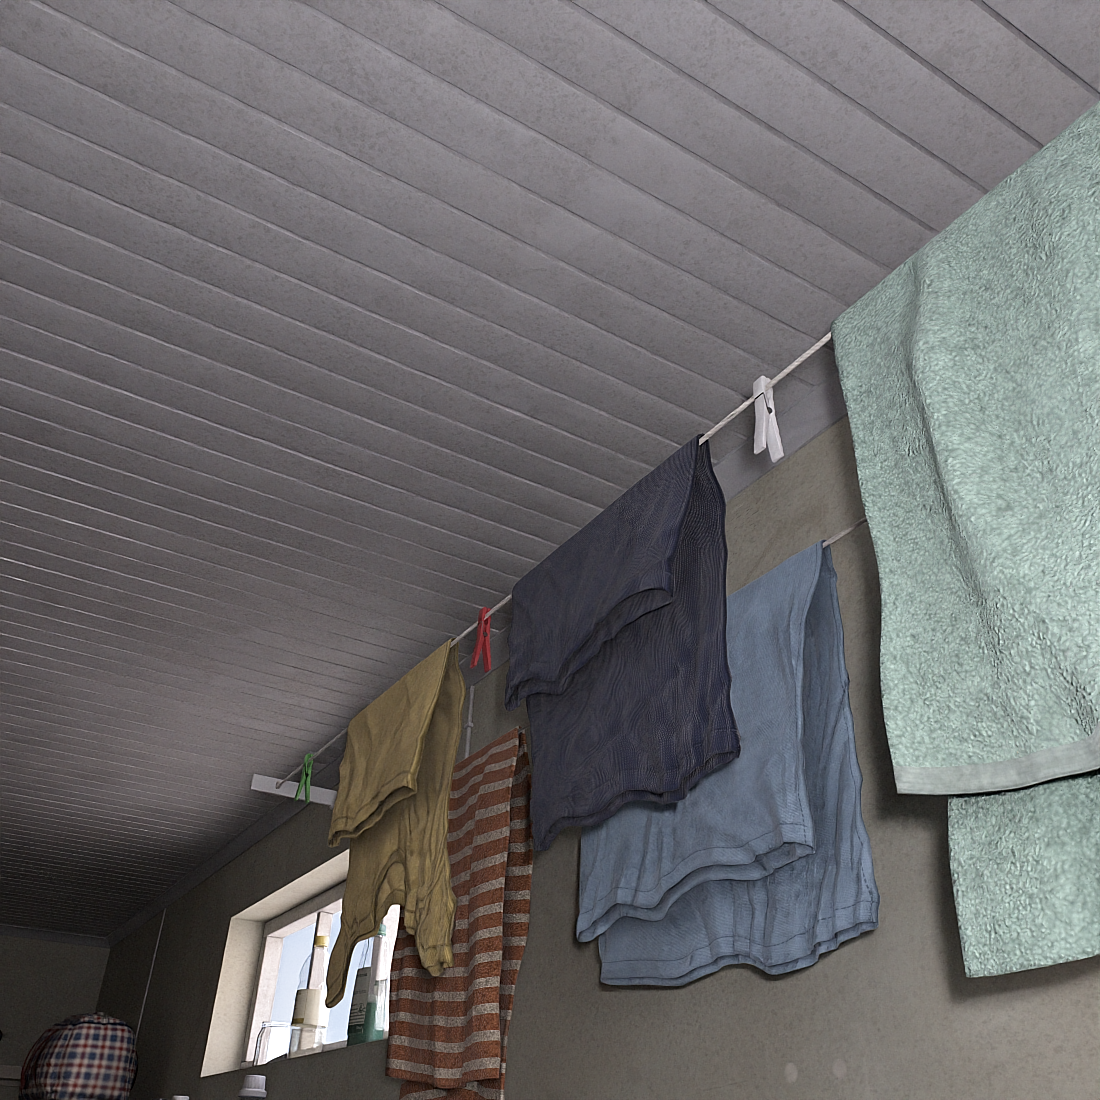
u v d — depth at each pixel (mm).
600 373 1250
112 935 4332
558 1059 1351
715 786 949
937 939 913
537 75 915
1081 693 442
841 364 672
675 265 1097
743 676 964
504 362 1236
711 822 930
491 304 1155
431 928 998
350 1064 1916
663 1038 1187
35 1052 2952
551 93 929
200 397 1311
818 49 885
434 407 1312
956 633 529
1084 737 443
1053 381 516
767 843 857
